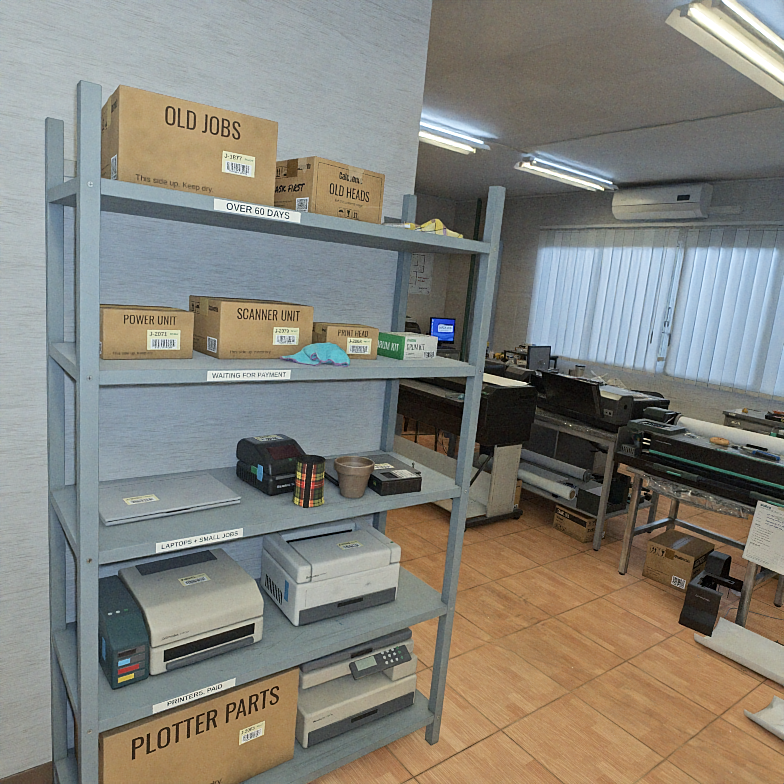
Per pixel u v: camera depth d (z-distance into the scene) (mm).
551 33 2815
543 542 3805
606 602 3111
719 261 5517
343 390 2059
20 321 1450
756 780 1997
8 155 1370
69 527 1329
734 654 2631
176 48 1536
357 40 1833
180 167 1285
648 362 6088
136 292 1596
